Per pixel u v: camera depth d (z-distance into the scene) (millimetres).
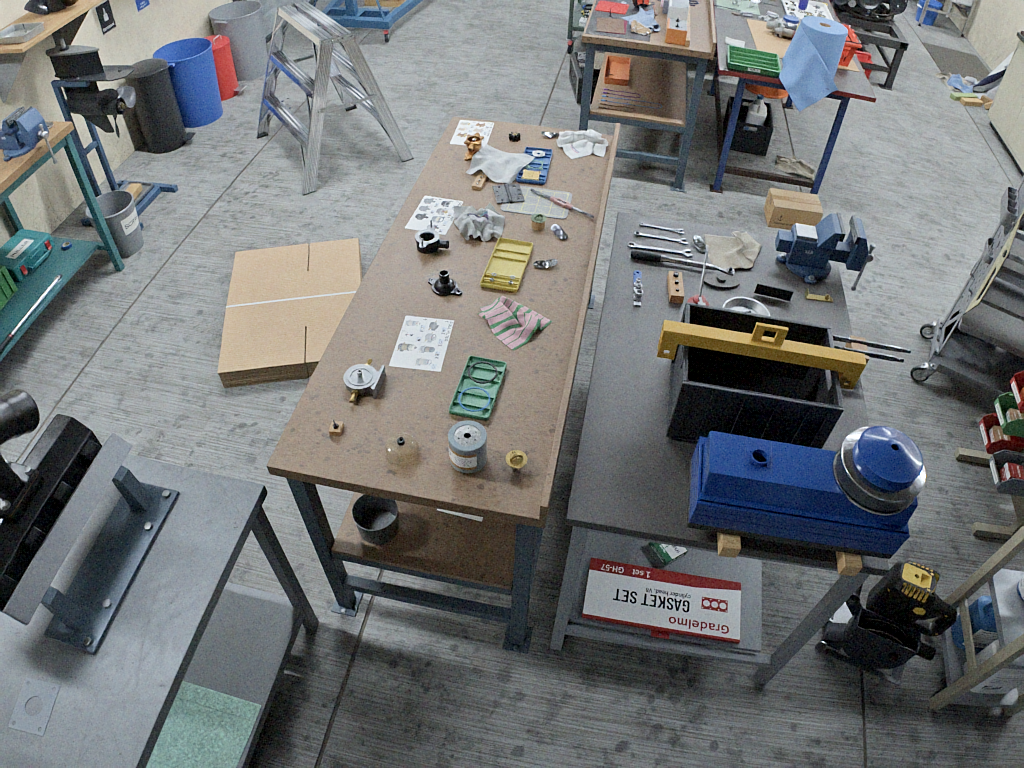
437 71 5293
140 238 3744
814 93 3581
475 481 1727
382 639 2360
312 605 2433
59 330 3331
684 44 3575
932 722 2149
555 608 2452
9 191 2734
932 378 3231
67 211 3987
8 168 2729
